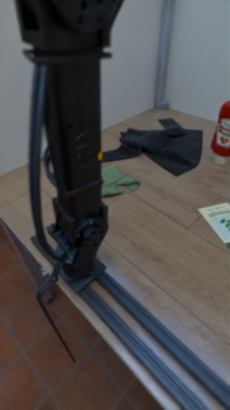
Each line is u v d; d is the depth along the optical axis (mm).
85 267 368
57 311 1083
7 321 1057
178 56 876
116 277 422
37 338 1000
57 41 178
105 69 758
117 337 344
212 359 324
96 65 203
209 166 677
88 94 214
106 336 350
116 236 494
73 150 238
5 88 576
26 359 943
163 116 959
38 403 840
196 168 671
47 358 943
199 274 421
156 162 699
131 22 742
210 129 855
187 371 312
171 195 587
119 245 476
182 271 427
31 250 474
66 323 1042
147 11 765
